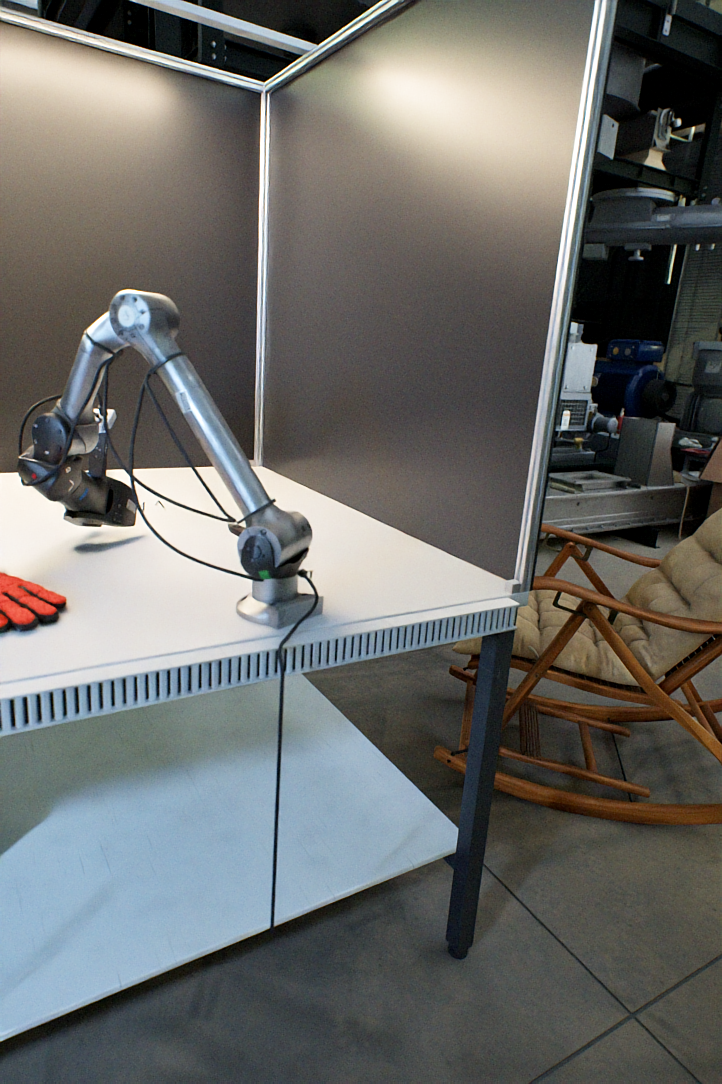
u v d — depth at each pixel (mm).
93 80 1598
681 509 4560
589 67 925
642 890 1536
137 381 1823
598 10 908
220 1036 1156
